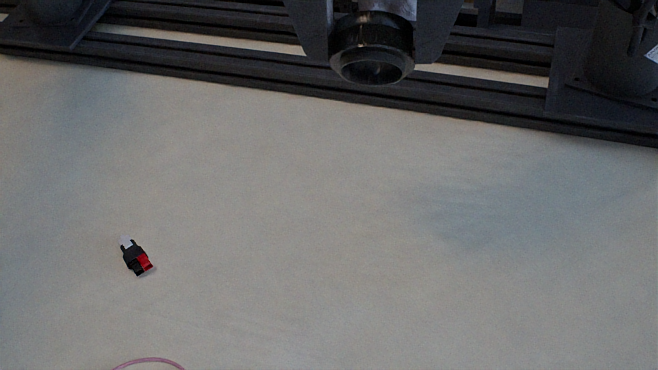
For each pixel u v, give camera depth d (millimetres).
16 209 623
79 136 680
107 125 686
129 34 789
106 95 719
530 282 509
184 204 602
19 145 683
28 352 519
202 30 764
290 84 675
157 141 661
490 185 576
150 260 565
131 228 591
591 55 574
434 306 506
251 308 523
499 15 1757
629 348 464
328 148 627
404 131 630
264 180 610
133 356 507
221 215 589
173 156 644
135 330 522
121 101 709
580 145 594
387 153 614
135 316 530
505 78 662
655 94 569
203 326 517
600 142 593
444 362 475
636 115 561
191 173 627
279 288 532
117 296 545
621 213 540
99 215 606
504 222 549
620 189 556
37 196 631
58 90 735
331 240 557
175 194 612
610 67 557
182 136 661
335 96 664
